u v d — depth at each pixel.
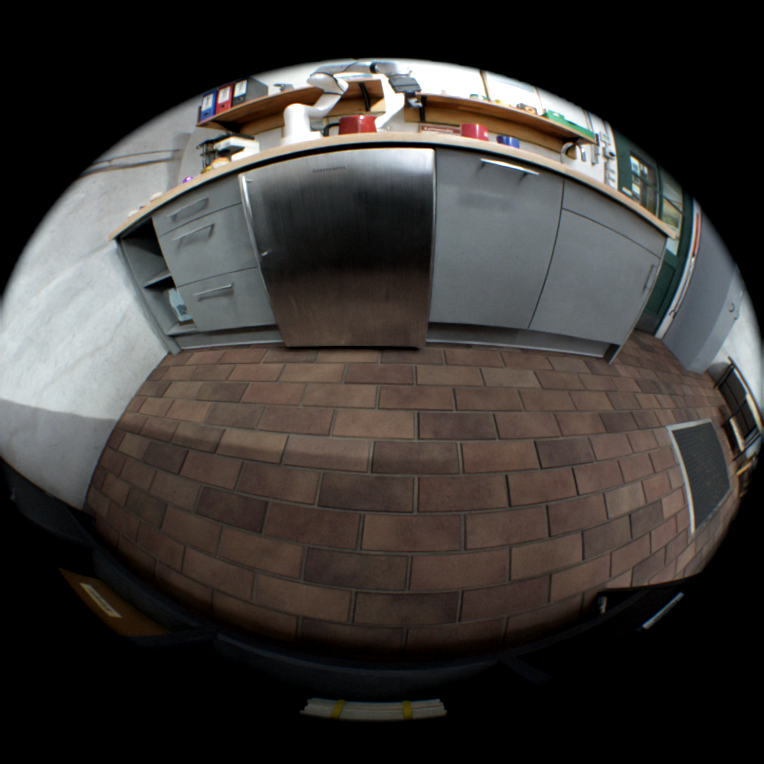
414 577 0.417
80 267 0.345
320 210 0.510
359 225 0.553
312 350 1.016
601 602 0.204
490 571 0.403
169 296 0.935
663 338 1.151
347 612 0.348
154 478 0.587
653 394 0.745
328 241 0.599
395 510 0.551
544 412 0.741
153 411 0.803
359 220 0.539
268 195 0.451
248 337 1.062
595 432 0.650
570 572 0.338
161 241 0.536
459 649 0.231
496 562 0.419
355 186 0.445
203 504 0.542
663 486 0.410
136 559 0.338
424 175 0.401
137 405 0.832
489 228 0.540
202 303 0.819
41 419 0.276
